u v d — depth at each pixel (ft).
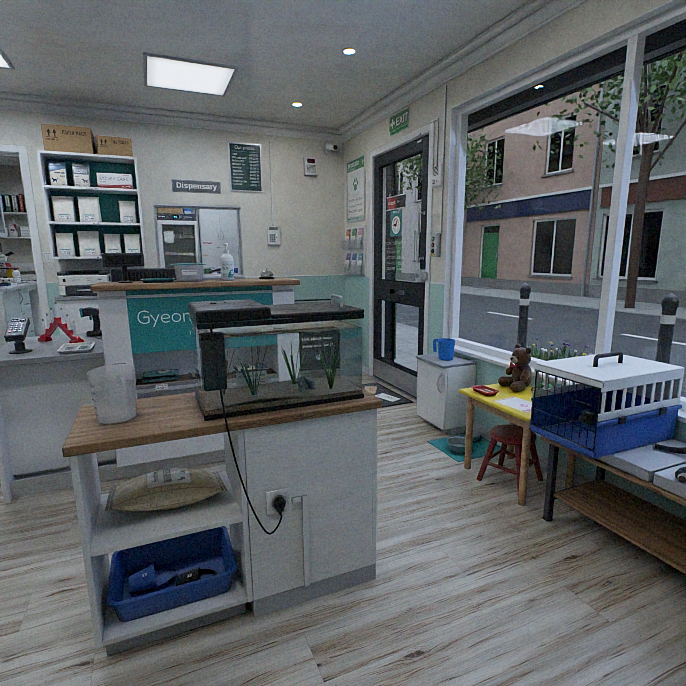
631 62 6.545
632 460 5.537
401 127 12.037
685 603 5.199
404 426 10.612
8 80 10.702
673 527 5.874
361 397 5.187
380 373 14.447
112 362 7.680
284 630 4.866
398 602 5.245
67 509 7.229
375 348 14.633
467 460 8.446
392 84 11.134
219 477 5.301
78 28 8.290
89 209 12.317
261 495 4.793
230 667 4.433
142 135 13.090
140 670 4.408
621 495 6.658
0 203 18.941
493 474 8.271
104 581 4.876
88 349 7.486
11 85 11.015
